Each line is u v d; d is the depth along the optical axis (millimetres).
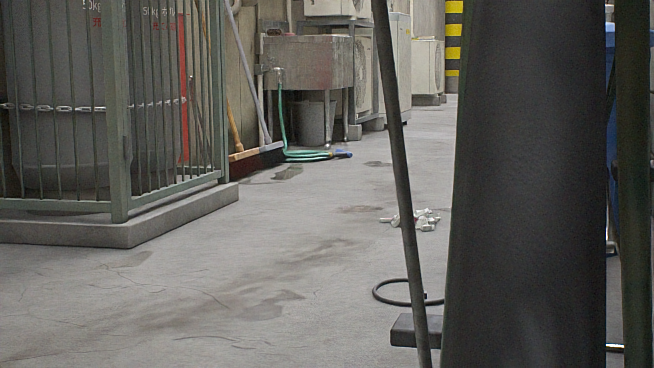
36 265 2271
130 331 1705
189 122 2915
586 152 193
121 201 2451
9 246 2511
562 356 176
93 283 2078
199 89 4257
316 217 2892
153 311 1838
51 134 2529
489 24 216
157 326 1734
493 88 203
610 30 2102
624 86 547
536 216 185
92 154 2569
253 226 2754
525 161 190
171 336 1670
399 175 444
